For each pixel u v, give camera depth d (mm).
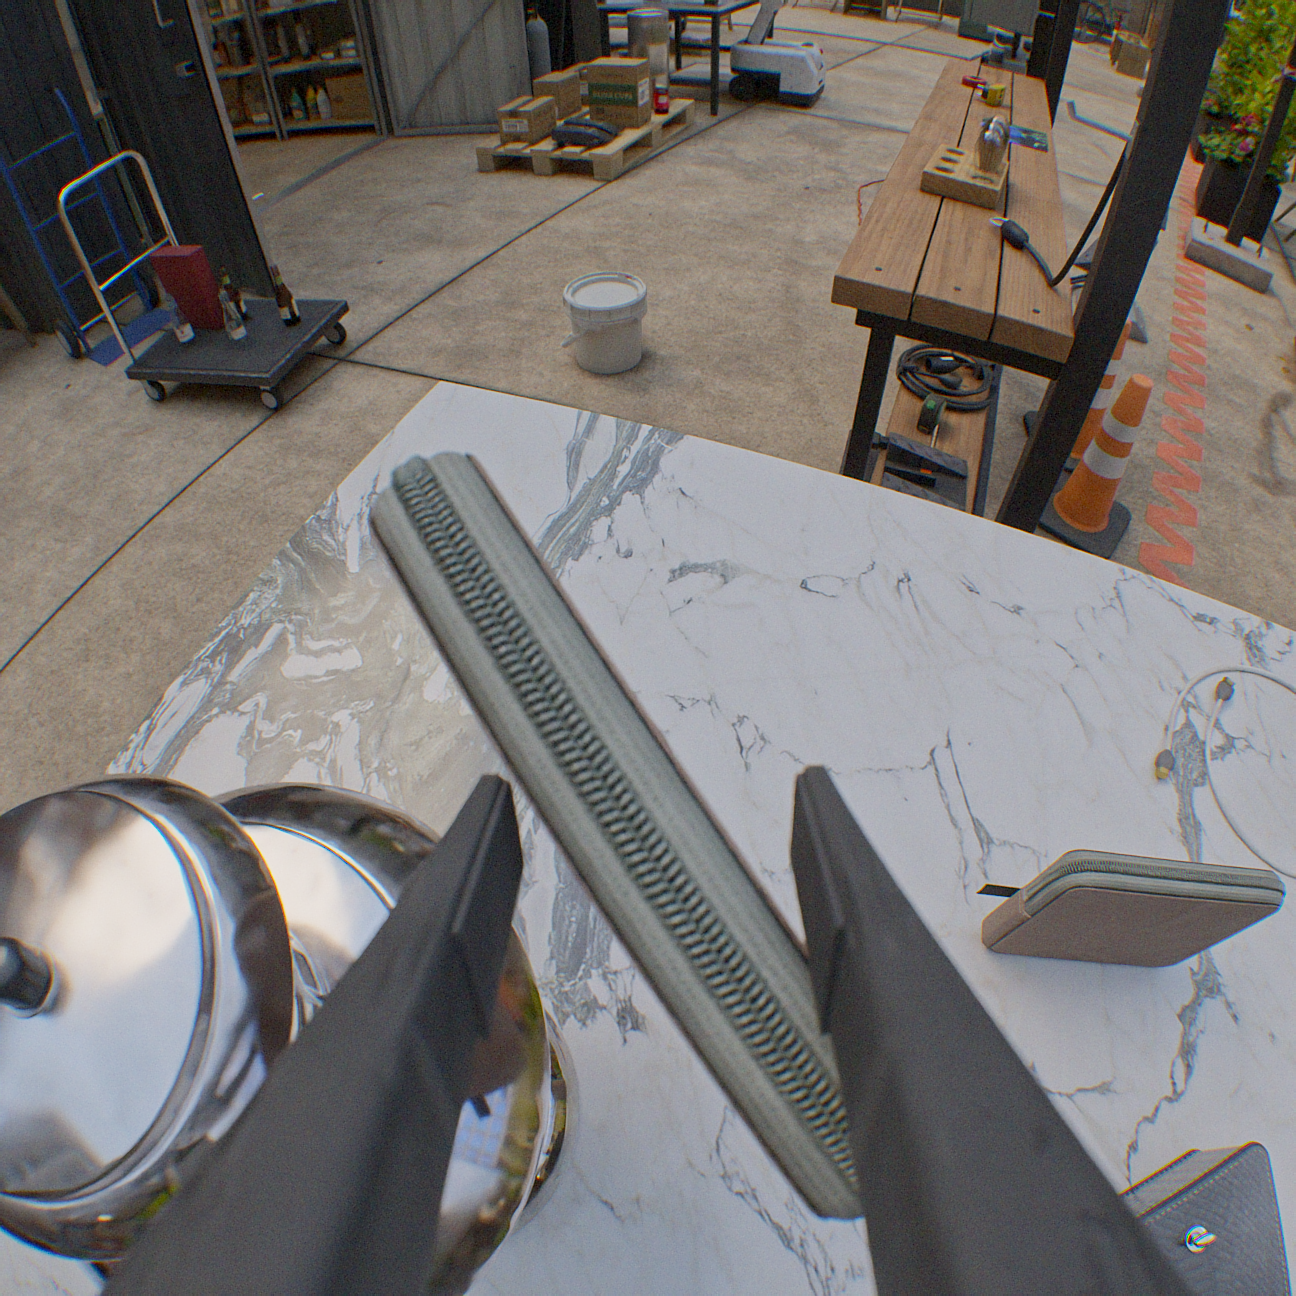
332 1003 65
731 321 2467
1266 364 2442
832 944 76
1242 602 1691
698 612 555
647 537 601
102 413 2389
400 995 67
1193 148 4404
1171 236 3197
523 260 2818
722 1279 305
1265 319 2698
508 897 99
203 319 2313
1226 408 2224
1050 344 730
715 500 624
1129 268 631
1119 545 1815
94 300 2824
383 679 528
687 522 610
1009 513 937
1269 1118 315
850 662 525
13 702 1615
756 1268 308
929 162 949
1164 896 296
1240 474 2005
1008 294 761
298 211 3432
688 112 3858
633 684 519
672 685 518
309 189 3647
